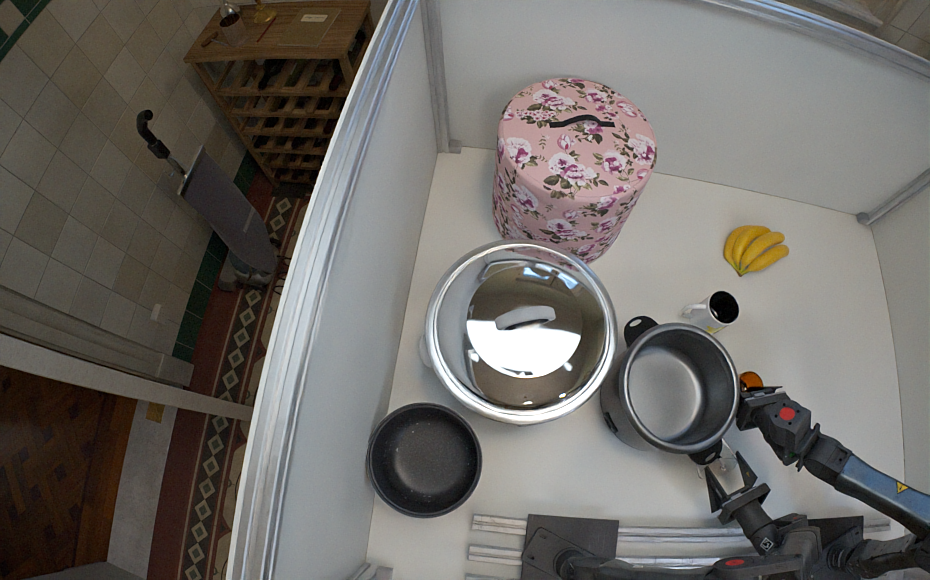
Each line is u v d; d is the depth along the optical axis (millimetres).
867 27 1071
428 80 892
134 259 1401
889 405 922
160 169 1461
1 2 665
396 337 933
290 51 1275
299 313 408
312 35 1288
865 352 972
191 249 1743
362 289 655
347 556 682
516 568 813
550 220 840
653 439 735
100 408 1726
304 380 401
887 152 852
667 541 803
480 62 871
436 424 906
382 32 535
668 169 1117
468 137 1115
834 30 592
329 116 1588
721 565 503
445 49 846
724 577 481
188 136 1584
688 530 810
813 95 771
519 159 780
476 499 861
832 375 951
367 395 745
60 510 1541
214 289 1946
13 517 1498
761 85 788
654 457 891
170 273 1623
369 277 684
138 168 1342
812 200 1106
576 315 744
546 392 710
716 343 795
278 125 1694
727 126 924
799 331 991
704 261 1050
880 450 882
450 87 951
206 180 1279
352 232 577
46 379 1758
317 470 528
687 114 917
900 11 975
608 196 760
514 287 756
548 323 734
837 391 937
